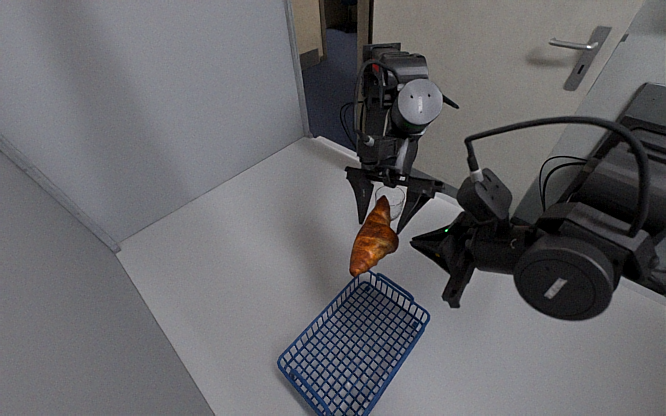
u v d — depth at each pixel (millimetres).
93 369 287
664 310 628
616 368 554
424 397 536
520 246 286
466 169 1592
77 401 232
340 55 4181
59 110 615
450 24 1241
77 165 684
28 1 516
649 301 644
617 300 649
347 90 3292
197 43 752
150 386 376
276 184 1004
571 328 611
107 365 317
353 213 885
